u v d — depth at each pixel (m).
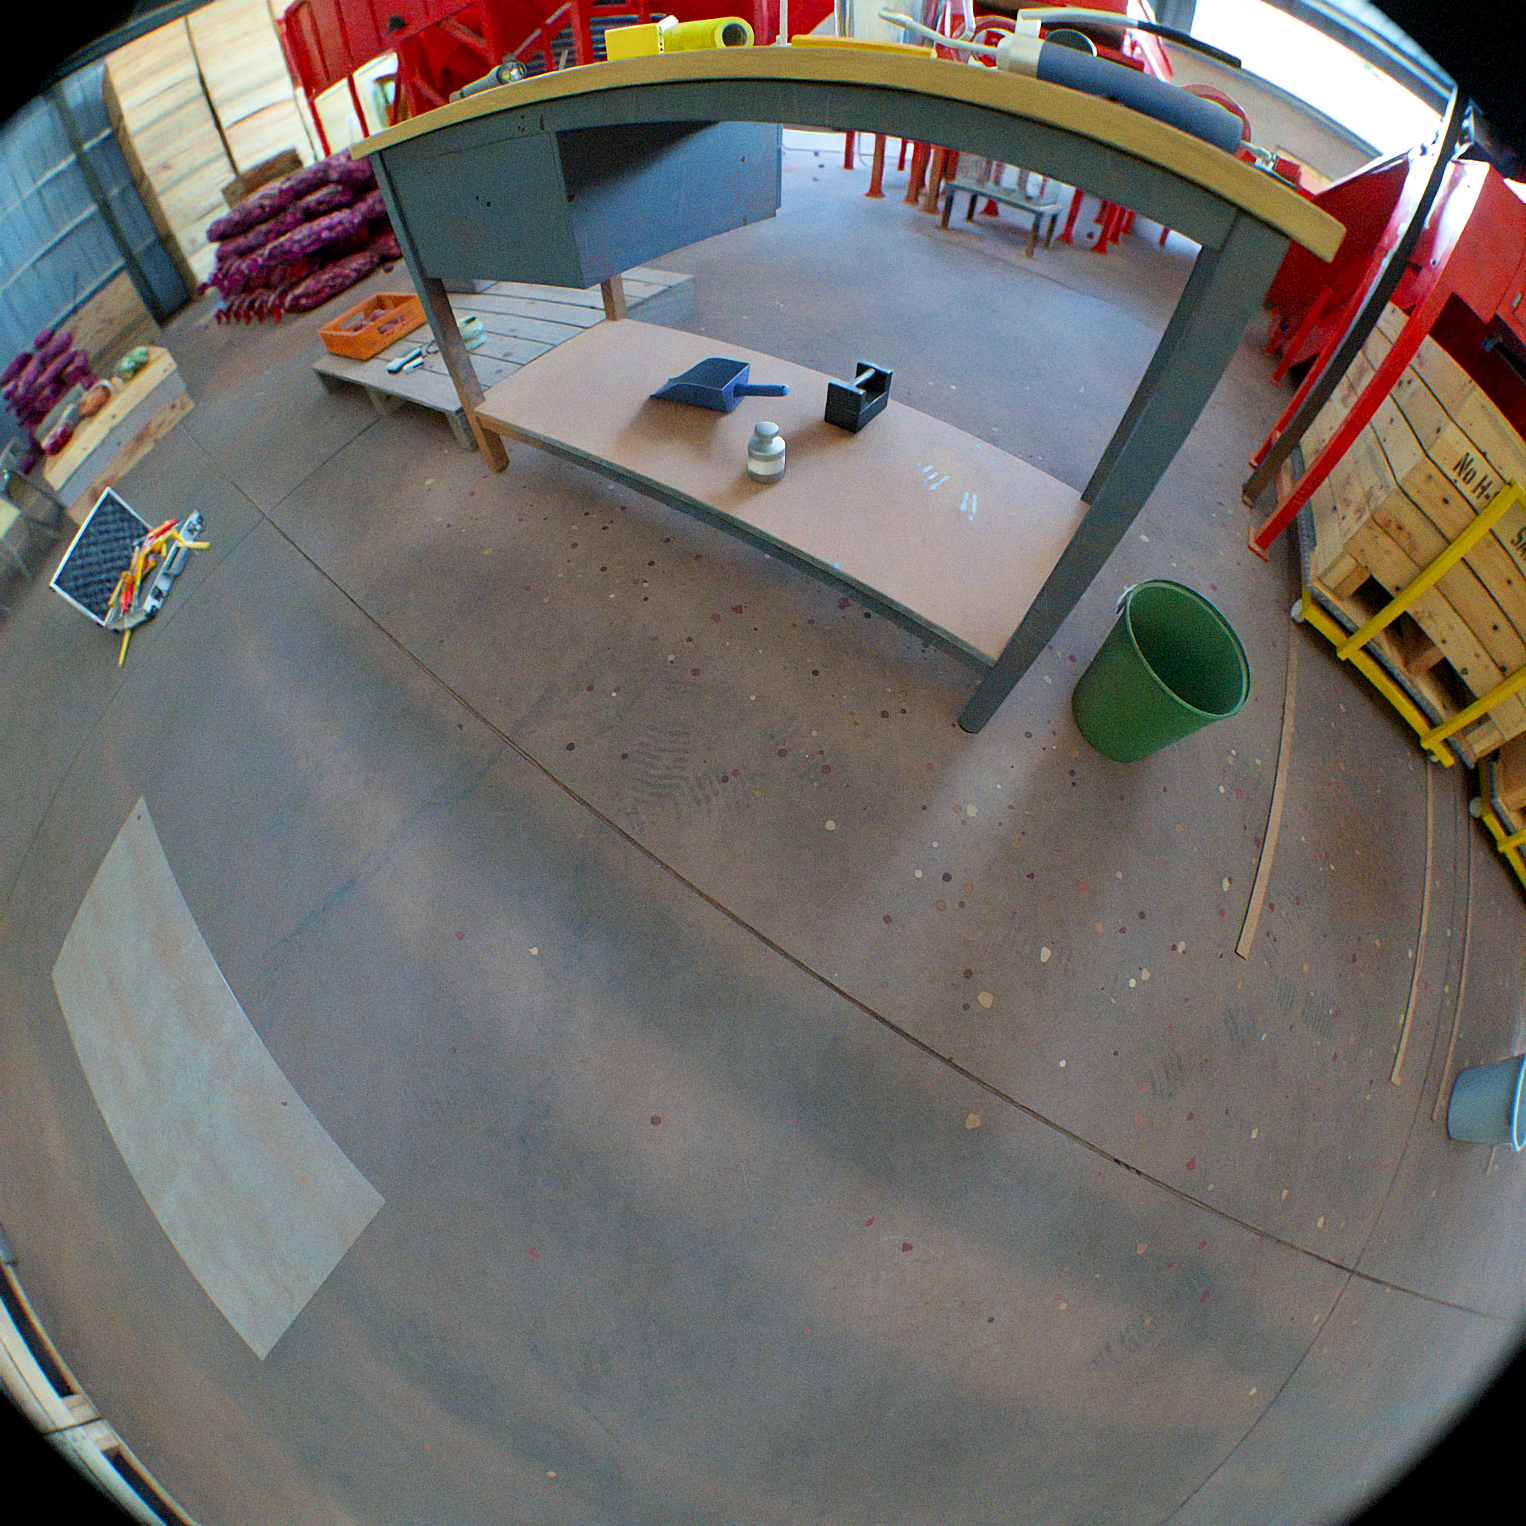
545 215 0.536
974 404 1.378
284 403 1.638
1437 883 0.766
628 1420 0.490
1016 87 0.187
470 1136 0.699
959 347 1.533
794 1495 0.406
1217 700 0.774
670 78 0.287
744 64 0.254
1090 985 0.778
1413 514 0.601
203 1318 0.430
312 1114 0.688
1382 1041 0.644
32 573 1.509
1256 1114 0.645
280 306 2.233
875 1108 0.722
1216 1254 0.540
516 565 1.134
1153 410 0.364
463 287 1.559
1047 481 0.942
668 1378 0.534
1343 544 0.817
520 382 1.112
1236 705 0.698
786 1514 0.381
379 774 0.943
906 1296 0.592
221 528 1.310
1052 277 1.978
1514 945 0.625
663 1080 0.745
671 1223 0.654
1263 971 0.754
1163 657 0.898
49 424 1.198
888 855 0.876
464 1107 0.718
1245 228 0.183
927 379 1.428
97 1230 0.439
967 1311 0.570
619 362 1.124
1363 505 0.743
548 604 1.086
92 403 1.281
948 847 0.879
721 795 0.921
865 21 0.267
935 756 0.942
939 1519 0.343
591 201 0.526
